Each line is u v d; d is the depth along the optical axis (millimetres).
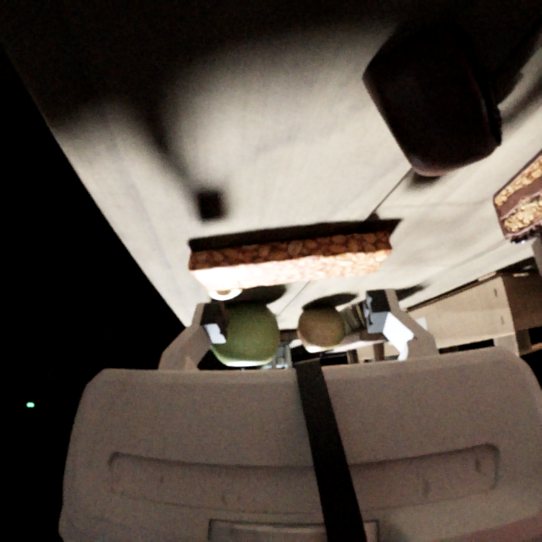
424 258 214
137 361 1936
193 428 96
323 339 323
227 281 177
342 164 101
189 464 89
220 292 221
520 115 72
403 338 127
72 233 1502
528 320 255
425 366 99
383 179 111
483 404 84
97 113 64
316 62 59
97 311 1971
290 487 81
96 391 110
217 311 147
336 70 62
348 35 52
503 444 73
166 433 95
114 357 1902
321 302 332
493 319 274
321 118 78
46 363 1637
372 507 72
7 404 1966
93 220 1416
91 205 1283
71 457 90
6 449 1944
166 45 50
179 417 99
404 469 78
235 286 188
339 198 124
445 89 51
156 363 2404
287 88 67
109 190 98
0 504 1653
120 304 2024
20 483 1720
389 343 486
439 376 95
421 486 73
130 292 2067
